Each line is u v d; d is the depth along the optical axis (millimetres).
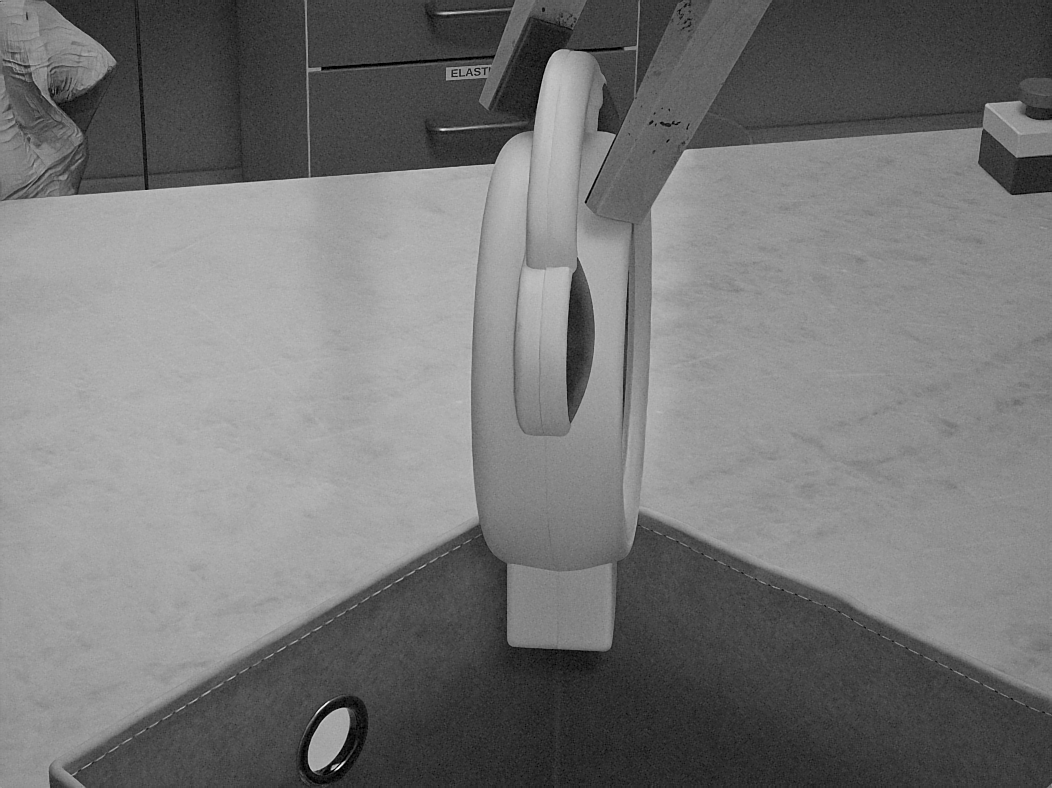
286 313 1704
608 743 989
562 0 726
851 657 880
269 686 852
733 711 933
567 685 993
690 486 1498
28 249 1790
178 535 1433
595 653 974
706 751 951
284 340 1666
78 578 1388
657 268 1785
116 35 3290
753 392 1612
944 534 1454
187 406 1577
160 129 3370
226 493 1478
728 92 3568
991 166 1955
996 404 1605
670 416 1580
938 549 1438
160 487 1483
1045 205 1908
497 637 952
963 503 1487
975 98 3680
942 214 1887
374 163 2818
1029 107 1927
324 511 1461
